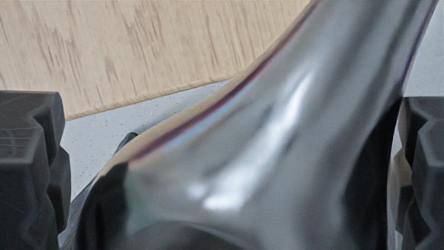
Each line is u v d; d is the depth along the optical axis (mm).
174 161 91
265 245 86
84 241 94
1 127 94
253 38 443
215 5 438
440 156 93
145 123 1303
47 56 437
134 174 92
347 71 97
